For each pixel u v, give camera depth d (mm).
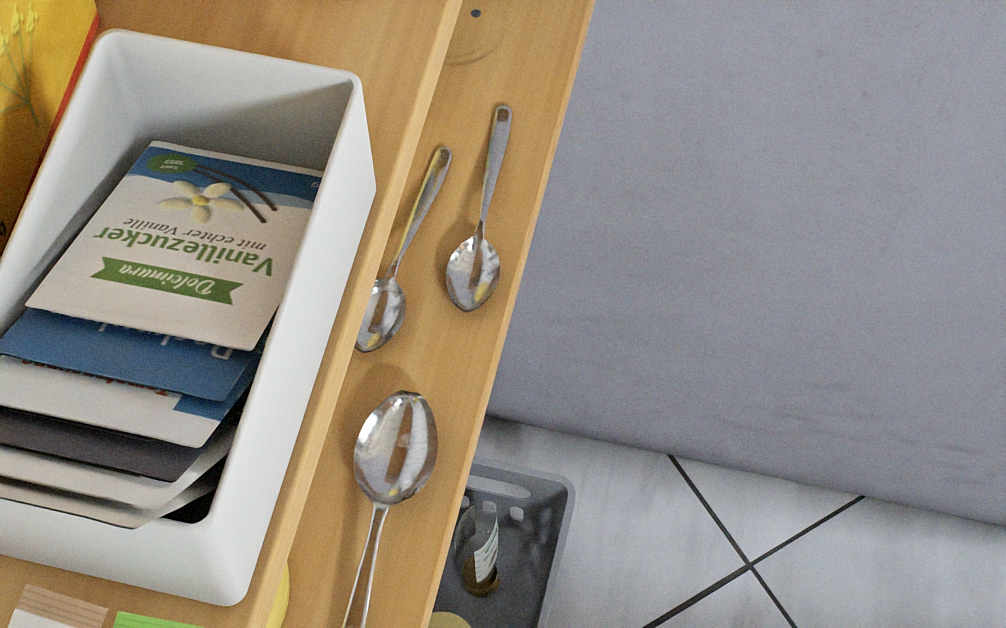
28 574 507
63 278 506
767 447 1865
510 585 1880
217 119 556
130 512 433
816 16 1257
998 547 1887
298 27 601
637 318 1696
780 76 1325
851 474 1871
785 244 1521
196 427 463
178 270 510
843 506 1917
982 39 1234
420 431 884
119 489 439
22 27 539
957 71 1270
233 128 558
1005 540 1891
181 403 473
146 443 460
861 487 1892
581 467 1948
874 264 1513
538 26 1013
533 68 999
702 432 1873
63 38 573
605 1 1300
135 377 476
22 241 499
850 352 1652
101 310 495
